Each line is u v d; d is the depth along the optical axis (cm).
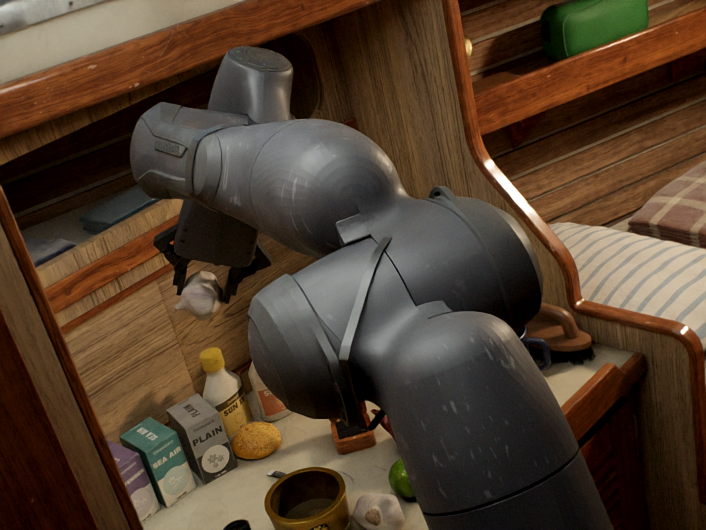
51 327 49.5
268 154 77.0
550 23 190.3
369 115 169.0
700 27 192.6
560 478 59.6
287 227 73.6
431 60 153.1
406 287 67.2
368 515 127.5
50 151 166.3
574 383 149.4
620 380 147.3
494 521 58.9
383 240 69.5
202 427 144.2
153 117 99.2
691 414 151.0
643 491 166.7
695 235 187.2
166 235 123.3
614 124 216.5
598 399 143.6
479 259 68.5
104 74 123.5
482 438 58.9
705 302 163.5
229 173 83.4
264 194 75.9
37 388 49.6
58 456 48.9
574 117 211.8
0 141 128.2
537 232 154.4
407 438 61.6
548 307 153.7
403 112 162.9
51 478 48.8
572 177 215.1
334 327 65.7
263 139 80.9
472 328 60.9
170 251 125.1
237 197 83.1
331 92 167.5
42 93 120.5
